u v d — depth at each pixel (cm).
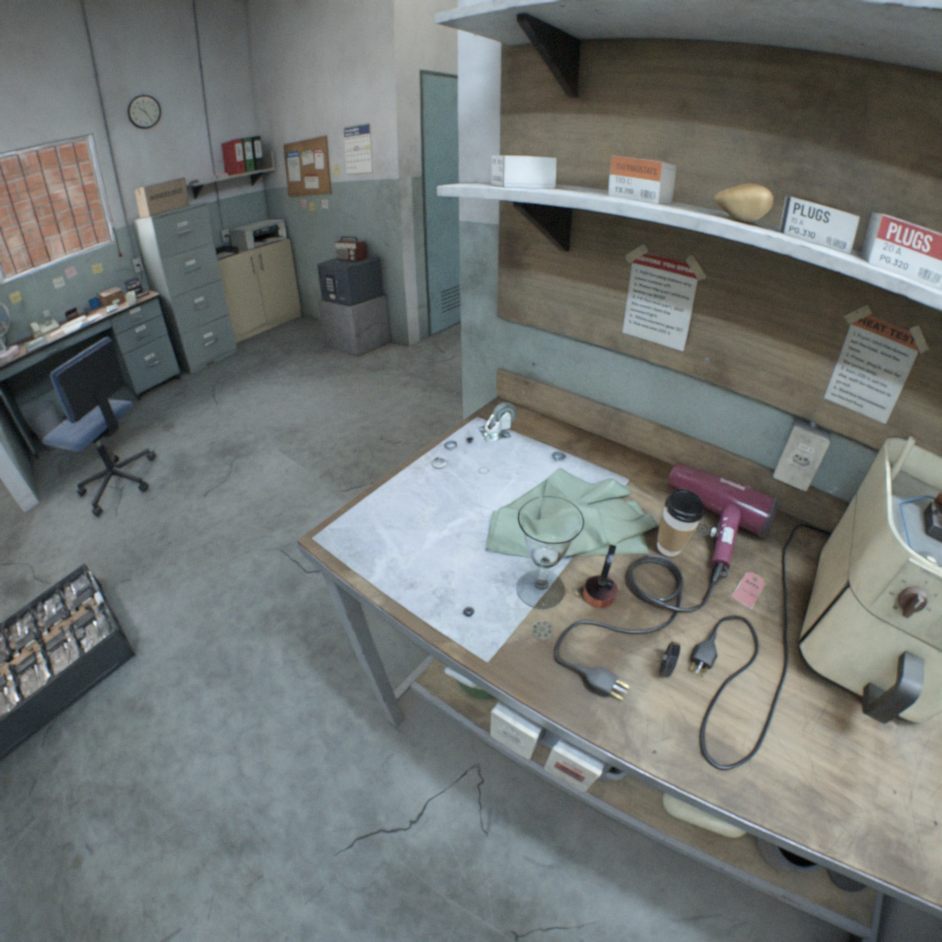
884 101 37.6
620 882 89.7
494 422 101.6
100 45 186.2
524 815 107.3
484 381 116.3
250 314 370.1
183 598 162.0
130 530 190.0
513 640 61.7
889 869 30.3
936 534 43.9
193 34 231.3
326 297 328.6
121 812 91.9
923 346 50.5
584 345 93.8
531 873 93.4
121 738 111.1
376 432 257.7
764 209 46.2
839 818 36.6
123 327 262.4
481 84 73.0
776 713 49.6
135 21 194.3
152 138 253.5
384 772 116.8
